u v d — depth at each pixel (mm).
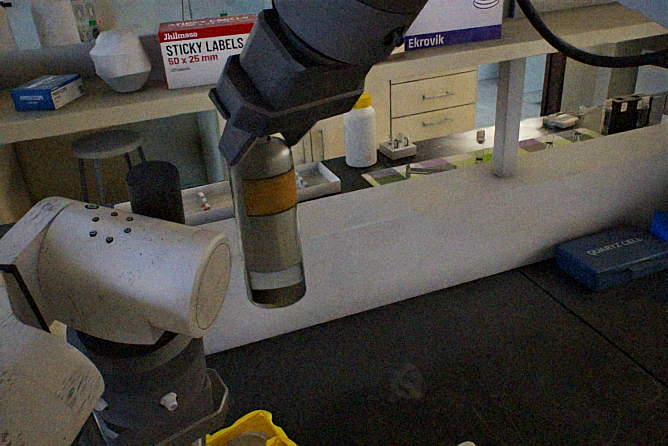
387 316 946
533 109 4495
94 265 335
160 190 374
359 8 323
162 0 2905
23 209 2836
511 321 914
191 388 422
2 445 252
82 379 290
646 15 296
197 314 339
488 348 863
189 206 1352
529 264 1052
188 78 642
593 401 760
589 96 4101
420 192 973
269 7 2758
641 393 766
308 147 2767
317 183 1418
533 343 866
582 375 802
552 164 1038
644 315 905
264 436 646
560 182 991
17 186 2821
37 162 3004
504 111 951
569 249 1012
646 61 375
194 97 620
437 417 754
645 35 794
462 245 975
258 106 382
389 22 335
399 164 1498
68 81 619
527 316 922
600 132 1600
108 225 345
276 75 371
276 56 365
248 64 388
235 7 3037
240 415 780
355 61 356
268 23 367
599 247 1011
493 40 752
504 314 931
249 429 655
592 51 3945
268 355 882
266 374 846
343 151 2840
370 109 1446
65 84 614
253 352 891
